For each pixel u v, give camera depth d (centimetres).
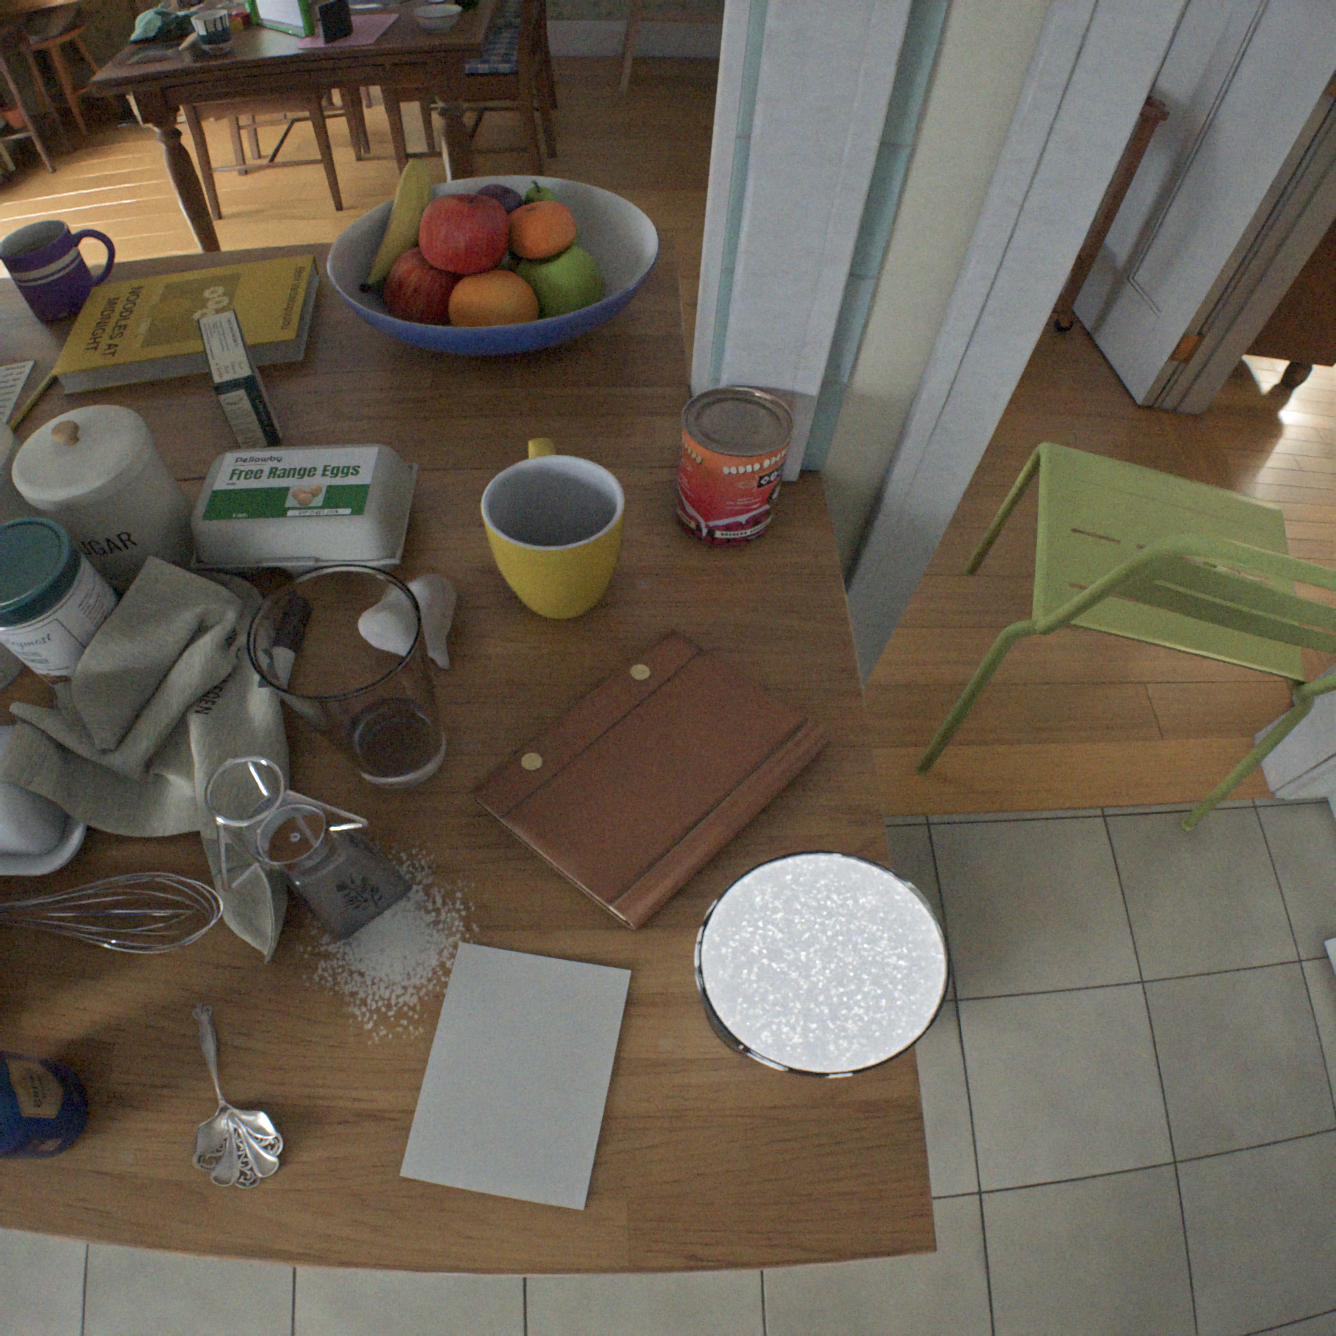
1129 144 194.4
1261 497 200.8
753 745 56.6
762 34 39.4
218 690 57.4
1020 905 145.1
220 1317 105.5
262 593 64.2
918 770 156.7
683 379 78.1
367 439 72.9
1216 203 170.2
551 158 272.0
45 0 233.5
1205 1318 108.2
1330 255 179.7
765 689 61.4
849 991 35.8
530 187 81.3
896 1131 46.5
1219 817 154.6
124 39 296.1
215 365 65.2
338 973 50.1
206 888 52.3
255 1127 44.9
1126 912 144.8
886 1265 114.5
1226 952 140.8
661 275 86.9
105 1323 102.8
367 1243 42.1
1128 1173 121.3
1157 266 196.6
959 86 42.2
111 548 58.6
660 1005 50.1
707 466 60.2
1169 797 156.3
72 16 255.6
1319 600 184.2
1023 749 160.7
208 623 58.6
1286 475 206.0
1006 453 202.4
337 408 74.9
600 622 63.8
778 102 42.2
